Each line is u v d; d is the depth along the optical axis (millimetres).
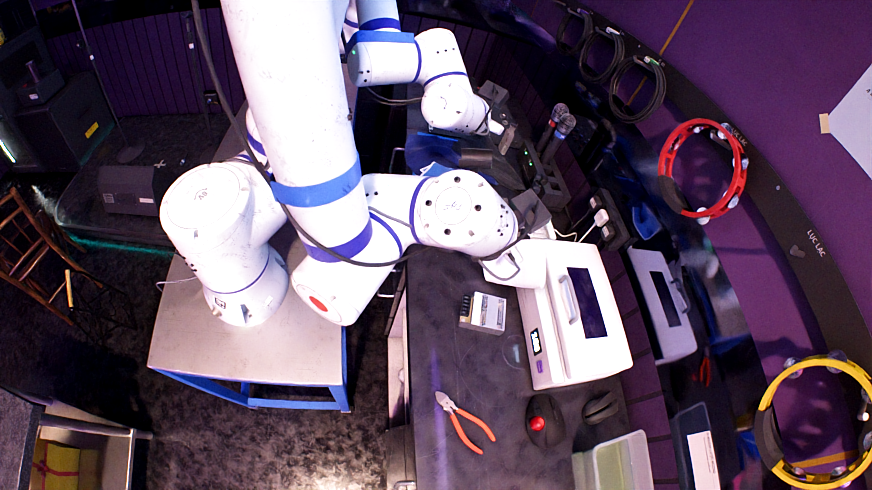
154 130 1700
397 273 996
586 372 551
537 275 658
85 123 1314
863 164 168
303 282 342
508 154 1097
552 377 563
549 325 629
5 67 632
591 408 589
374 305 1550
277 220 488
